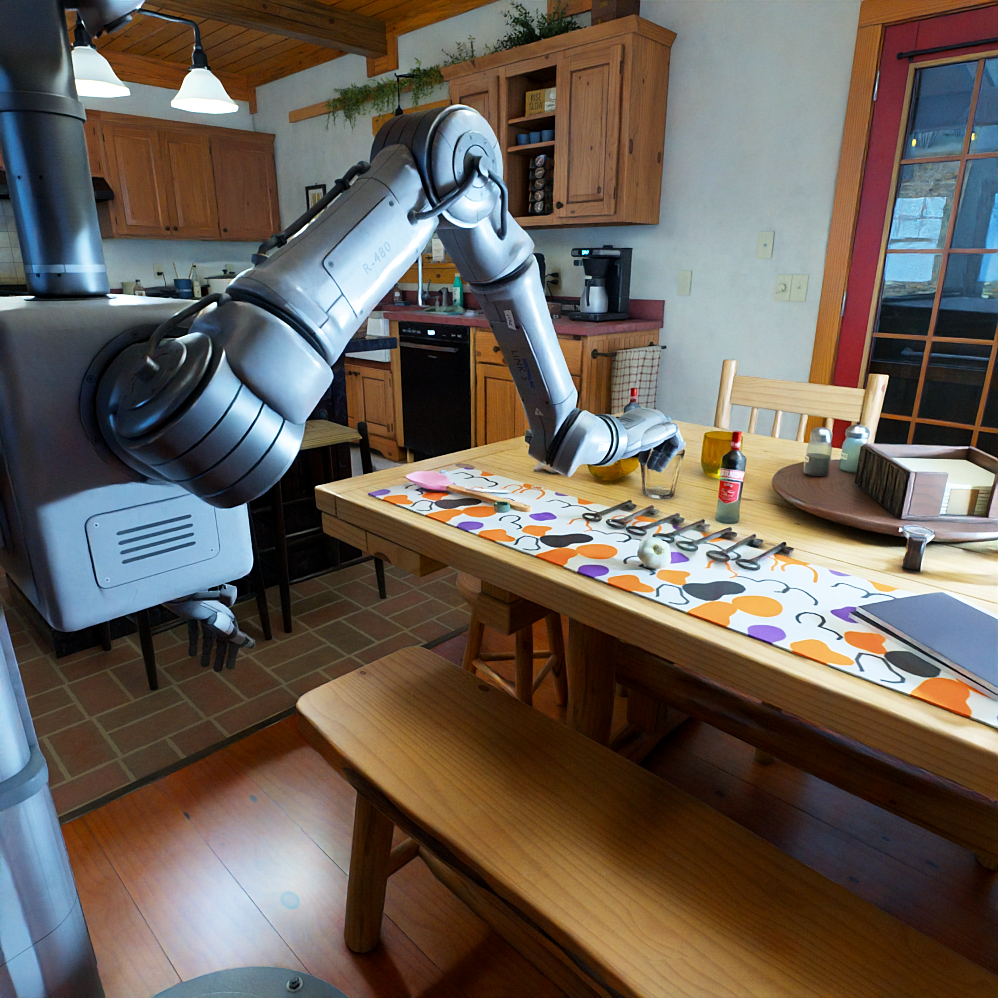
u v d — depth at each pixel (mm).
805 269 2979
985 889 1358
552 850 889
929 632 775
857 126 2700
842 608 863
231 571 609
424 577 2743
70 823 1515
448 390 3849
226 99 2313
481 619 1231
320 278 490
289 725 1852
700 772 1684
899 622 798
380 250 525
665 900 817
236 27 4463
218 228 5413
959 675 711
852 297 2875
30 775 557
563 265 3869
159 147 4984
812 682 717
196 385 429
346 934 1232
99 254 573
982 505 1061
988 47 2378
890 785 1182
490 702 1193
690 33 3084
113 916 1297
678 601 881
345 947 1243
